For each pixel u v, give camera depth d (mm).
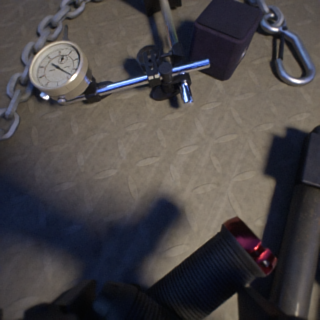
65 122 256
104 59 294
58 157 239
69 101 246
